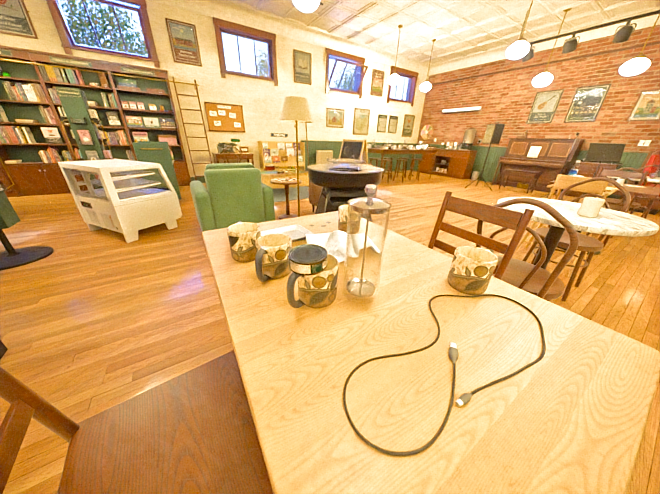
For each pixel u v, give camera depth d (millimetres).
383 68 7305
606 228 1126
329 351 424
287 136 6458
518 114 6504
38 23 3691
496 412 337
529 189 6327
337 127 7176
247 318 494
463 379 382
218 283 608
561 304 1762
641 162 4944
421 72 8157
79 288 1758
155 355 1248
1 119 3673
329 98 6718
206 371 687
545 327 498
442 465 279
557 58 5667
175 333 1390
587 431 318
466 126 7694
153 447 517
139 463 491
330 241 770
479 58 6965
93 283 1820
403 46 6496
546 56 5816
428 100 8603
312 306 524
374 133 8046
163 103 4824
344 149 4496
